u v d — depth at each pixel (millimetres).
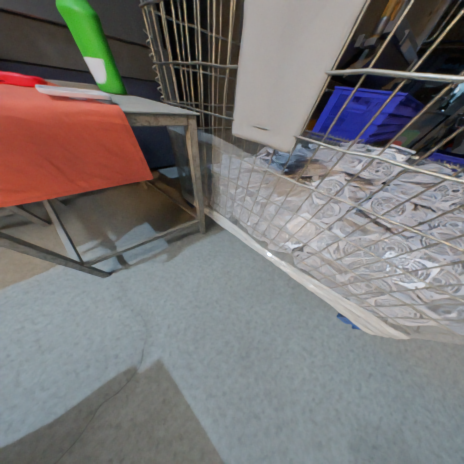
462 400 438
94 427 337
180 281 606
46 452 309
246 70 266
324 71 203
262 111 291
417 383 455
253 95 281
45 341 431
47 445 315
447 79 149
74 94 244
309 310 579
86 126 236
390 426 386
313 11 179
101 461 308
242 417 370
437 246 392
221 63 1241
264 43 226
